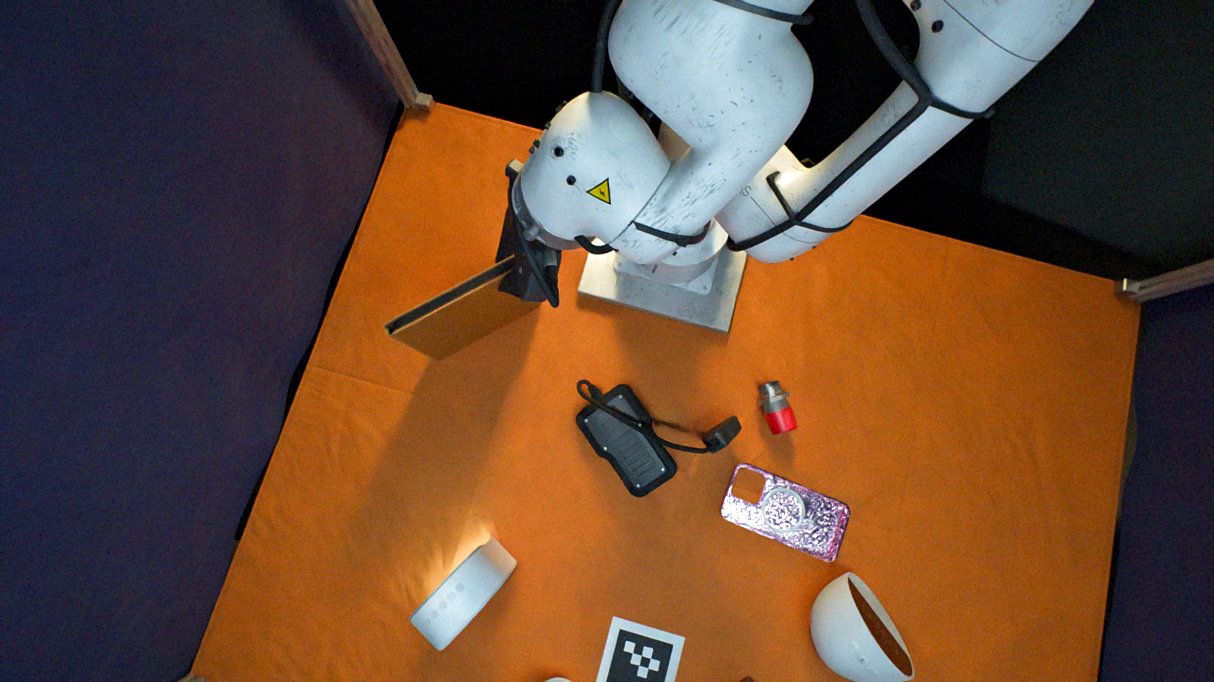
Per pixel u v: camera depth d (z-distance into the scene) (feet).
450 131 2.482
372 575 2.157
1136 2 4.179
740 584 2.160
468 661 2.106
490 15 5.925
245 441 2.049
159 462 1.679
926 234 2.413
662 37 0.957
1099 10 4.555
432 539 2.181
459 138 2.476
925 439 2.261
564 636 2.124
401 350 2.310
